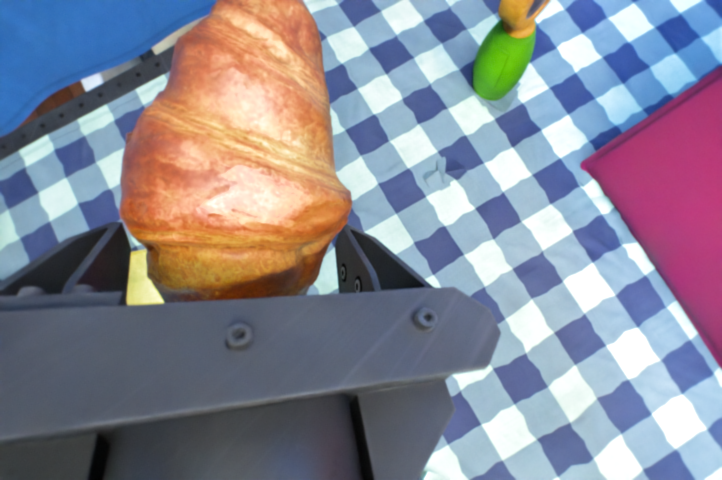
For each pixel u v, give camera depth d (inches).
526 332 13.92
